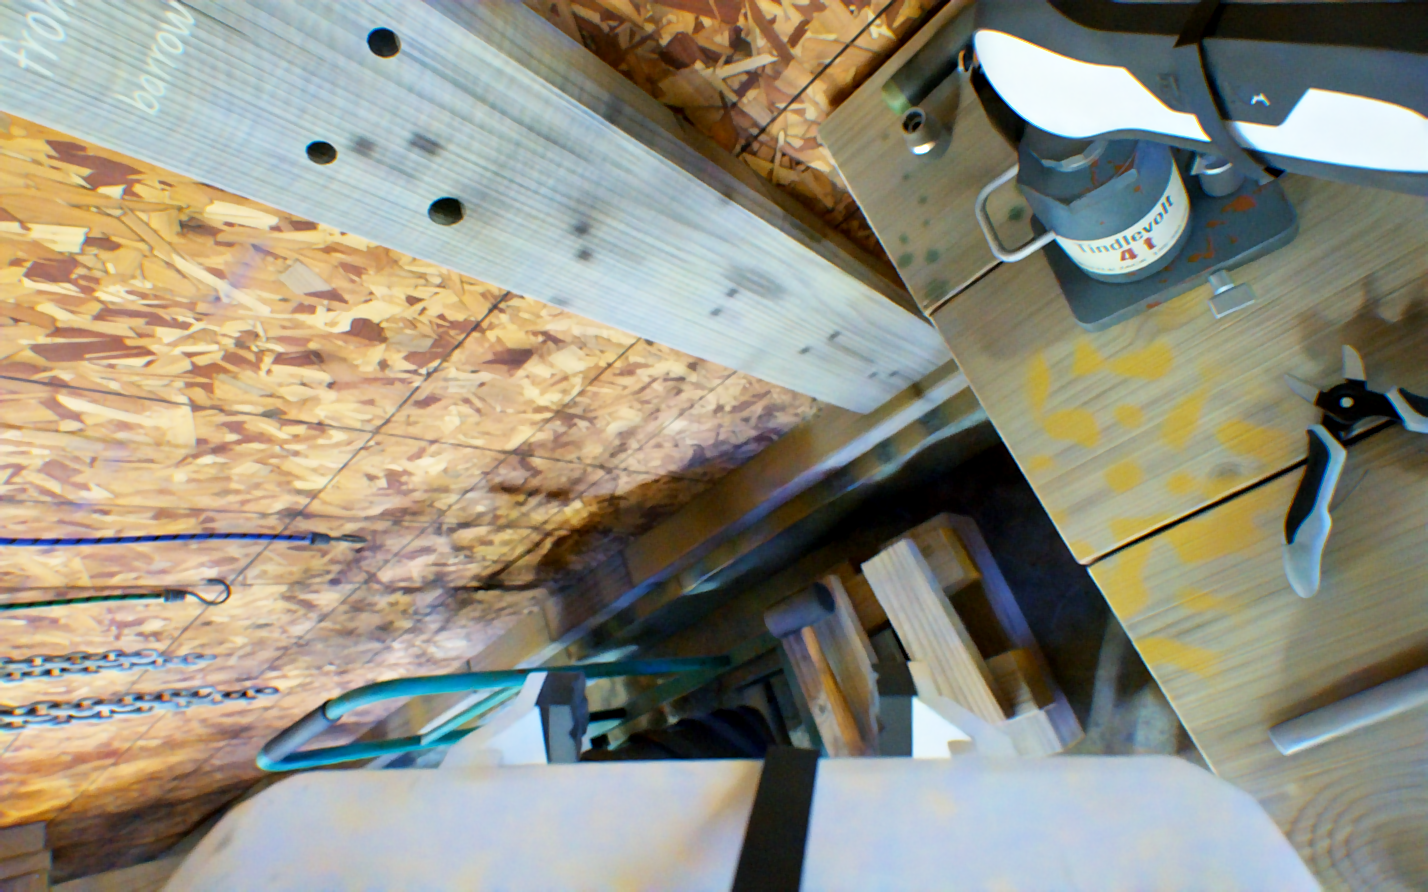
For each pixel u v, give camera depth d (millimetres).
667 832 147
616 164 634
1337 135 223
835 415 1329
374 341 804
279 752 1114
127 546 965
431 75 515
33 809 1670
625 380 1039
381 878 143
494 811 155
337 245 683
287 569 1160
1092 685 1319
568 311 872
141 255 627
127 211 591
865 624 1335
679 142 654
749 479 1424
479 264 675
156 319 685
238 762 1915
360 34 478
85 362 699
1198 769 153
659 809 152
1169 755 1243
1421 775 436
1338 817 454
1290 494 484
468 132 561
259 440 877
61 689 1235
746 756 1290
